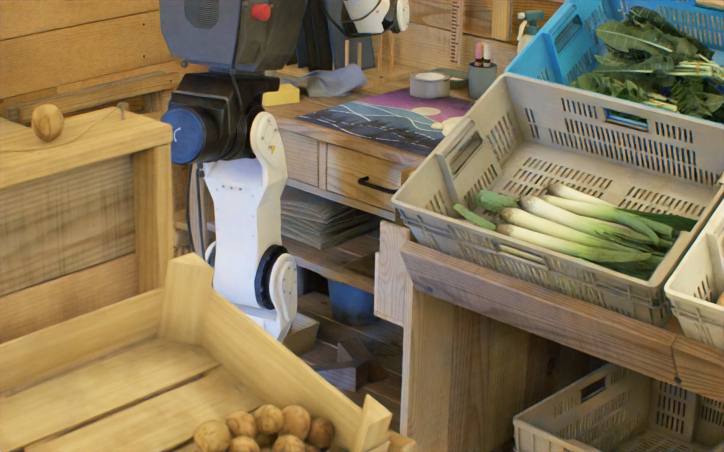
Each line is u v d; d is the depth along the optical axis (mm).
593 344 2388
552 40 2770
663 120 2472
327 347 3673
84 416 1280
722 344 2170
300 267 4055
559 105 2649
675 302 2157
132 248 1493
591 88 2671
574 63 2838
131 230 1485
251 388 1375
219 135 2562
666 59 2655
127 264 1493
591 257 2397
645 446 3091
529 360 3111
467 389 2943
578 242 2439
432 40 3658
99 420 1295
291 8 2625
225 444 1229
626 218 2449
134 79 3993
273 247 2853
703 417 3094
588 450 2628
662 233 2389
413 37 3704
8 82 3708
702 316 2138
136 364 1367
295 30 2677
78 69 3884
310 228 3365
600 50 2923
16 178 1291
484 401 3009
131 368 1360
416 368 2776
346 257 3334
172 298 1388
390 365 3575
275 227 2870
